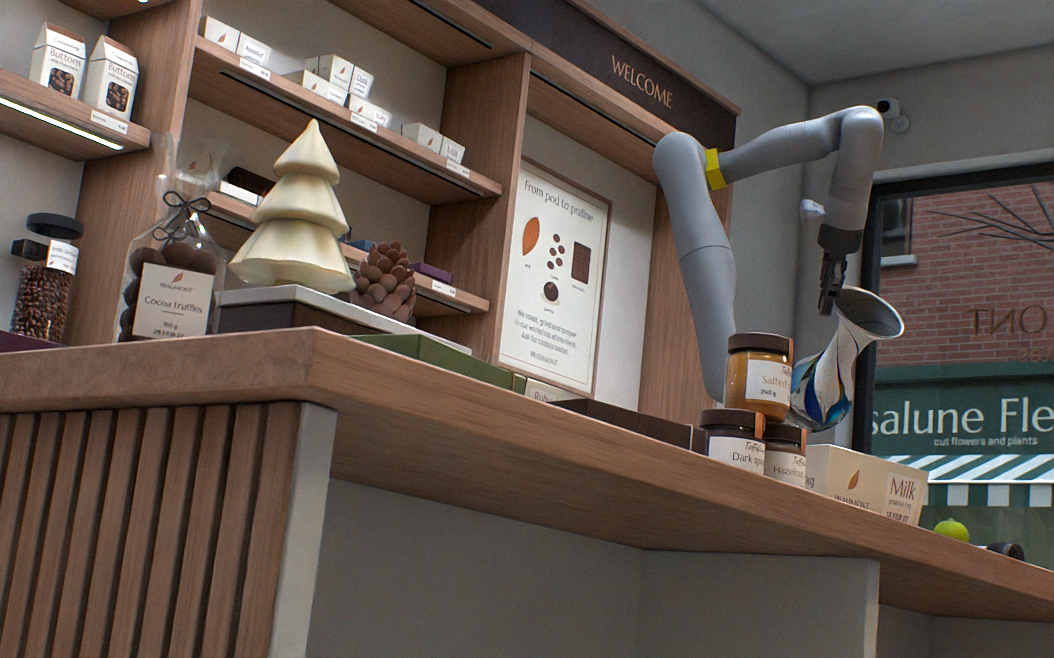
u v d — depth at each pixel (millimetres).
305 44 3868
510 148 4071
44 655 1106
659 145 2640
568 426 1169
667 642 1778
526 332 4499
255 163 3709
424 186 4034
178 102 3172
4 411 1210
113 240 3178
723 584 1751
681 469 1291
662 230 5060
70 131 3098
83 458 1142
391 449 1198
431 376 1048
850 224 2617
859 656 1629
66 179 3278
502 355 4403
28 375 1146
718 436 1589
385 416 1040
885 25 5480
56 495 1142
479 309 3953
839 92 5989
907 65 5797
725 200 4933
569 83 4315
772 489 1412
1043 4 5198
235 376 1000
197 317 1175
